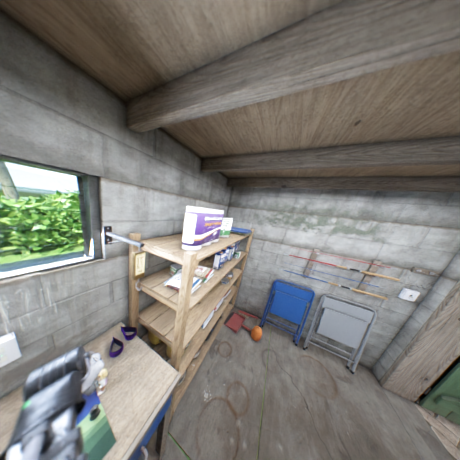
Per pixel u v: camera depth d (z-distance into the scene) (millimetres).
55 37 316
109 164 507
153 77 387
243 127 564
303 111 444
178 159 784
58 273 466
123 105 492
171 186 795
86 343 618
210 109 374
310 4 223
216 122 552
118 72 385
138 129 524
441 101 357
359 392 1058
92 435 381
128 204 608
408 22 190
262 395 972
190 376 977
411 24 189
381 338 1169
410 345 1007
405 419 936
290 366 1186
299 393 1008
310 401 971
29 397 225
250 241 1535
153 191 700
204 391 957
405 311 1074
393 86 334
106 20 274
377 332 1176
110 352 567
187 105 376
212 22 259
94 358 354
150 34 289
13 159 345
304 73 254
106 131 472
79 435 187
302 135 570
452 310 874
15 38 296
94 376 332
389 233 1050
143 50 321
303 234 1328
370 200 1072
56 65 350
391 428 886
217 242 846
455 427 926
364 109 409
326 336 1368
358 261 1116
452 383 917
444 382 934
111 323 704
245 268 1683
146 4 246
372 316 1149
